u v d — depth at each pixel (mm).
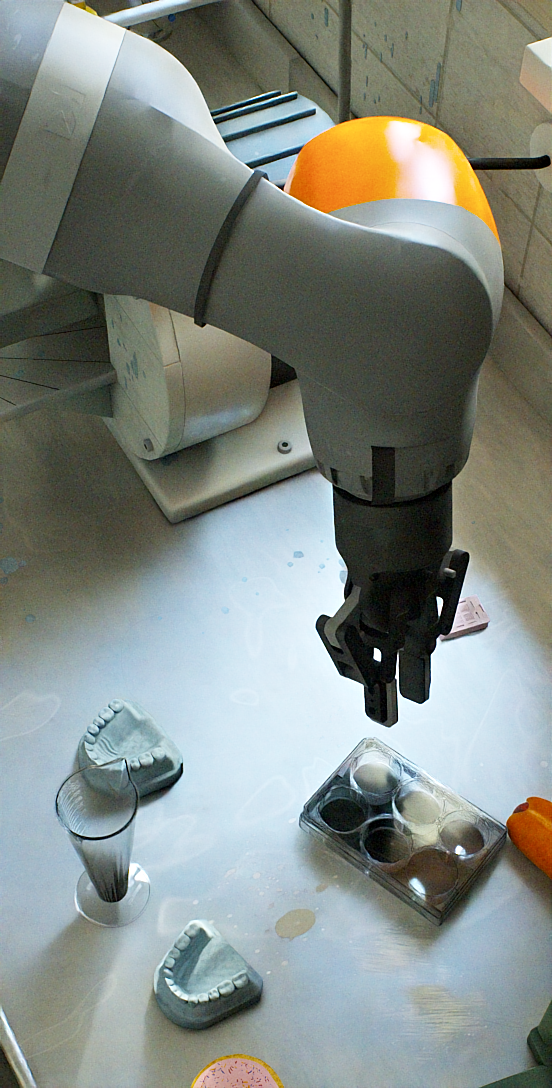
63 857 1036
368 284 745
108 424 1227
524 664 1154
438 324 762
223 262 743
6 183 732
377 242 743
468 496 1245
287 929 1017
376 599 918
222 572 1183
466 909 1035
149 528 1203
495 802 1084
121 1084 950
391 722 978
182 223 739
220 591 1172
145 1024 973
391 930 1022
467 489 1249
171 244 744
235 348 1051
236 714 1110
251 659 1139
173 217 739
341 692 1128
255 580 1181
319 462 883
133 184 736
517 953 1019
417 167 789
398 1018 987
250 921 1019
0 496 1210
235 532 1206
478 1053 978
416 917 1029
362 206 775
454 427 852
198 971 982
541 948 1022
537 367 1272
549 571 1206
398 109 1335
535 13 1088
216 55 1559
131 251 753
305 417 875
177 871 1036
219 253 739
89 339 1154
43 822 1050
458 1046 979
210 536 1202
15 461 1232
